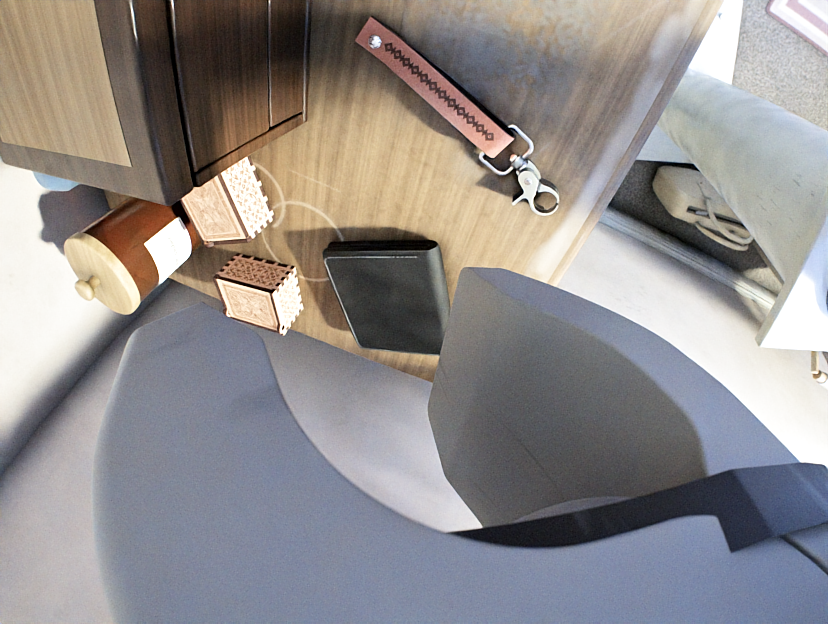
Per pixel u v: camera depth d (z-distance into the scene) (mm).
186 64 112
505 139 188
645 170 971
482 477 102
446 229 256
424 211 251
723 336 799
